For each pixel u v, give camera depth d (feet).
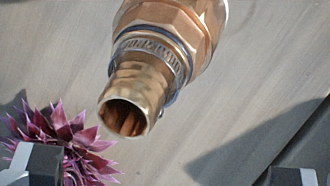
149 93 1.012
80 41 1.522
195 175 1.659
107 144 1.638
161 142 1.628
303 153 1.525
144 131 1.023
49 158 0.814
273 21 1.357
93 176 1.649
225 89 1.486
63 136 1.634
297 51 1.381
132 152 1.674
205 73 1.476
